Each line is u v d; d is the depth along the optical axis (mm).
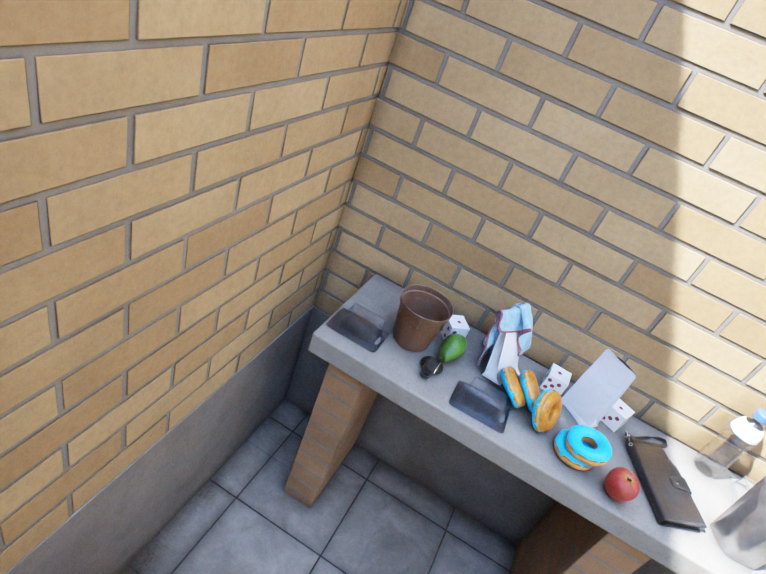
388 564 1500
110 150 592
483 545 1644
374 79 1152
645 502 1080
